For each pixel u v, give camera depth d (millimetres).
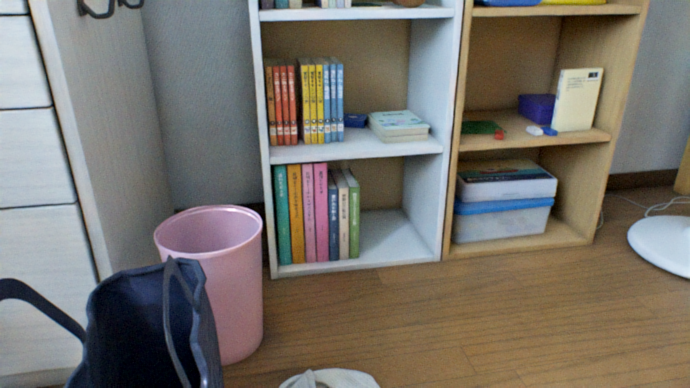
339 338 960
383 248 1244
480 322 1003
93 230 730
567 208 1355
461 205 1245
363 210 1439
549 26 1314
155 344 750
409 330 981
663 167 1618
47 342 781
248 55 1226
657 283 1128
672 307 1046
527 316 1020
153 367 764
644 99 1496
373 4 1060
